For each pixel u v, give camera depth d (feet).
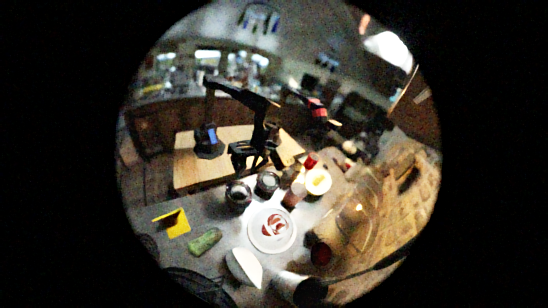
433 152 0.559
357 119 14.283
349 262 0.807
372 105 12.118
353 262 0.761
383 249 0.559
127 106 1.305
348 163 3.277
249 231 1.106
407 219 0.542
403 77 1.730
